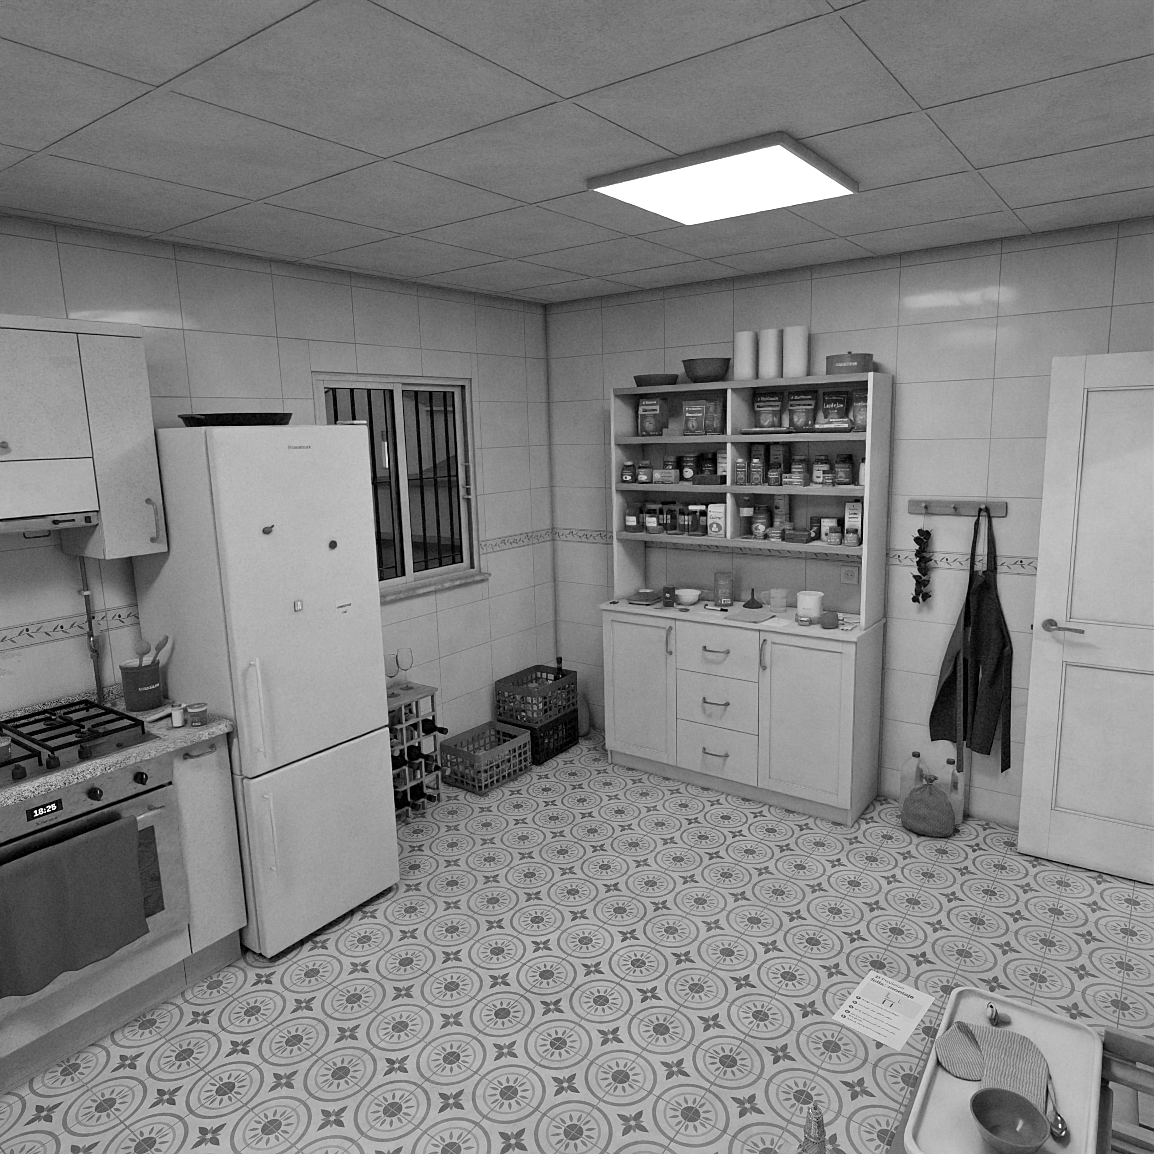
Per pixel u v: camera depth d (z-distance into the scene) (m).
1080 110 1.952
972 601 3.542
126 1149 2.124
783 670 3.760
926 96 1.840
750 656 3.841
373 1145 2.114
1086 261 3.174
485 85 1.715
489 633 4.583
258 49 1.527
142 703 2.804
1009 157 2.290
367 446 2.976
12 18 1.392
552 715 4.539
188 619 2.775
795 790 3.811
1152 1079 1.338
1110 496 3.056
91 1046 2.489
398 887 3.313
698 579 4.422
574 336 4.656
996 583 3.544
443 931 3.013
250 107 1.794
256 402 3.326
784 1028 2.482
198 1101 2.271
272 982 2.758
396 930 3.027
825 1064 2.339
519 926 3.030
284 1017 2.590
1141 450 2.980
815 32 1.523
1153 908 3.030
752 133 2.043
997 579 3.539
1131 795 3.173
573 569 4.925
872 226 3.057
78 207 2.518
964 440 3.531
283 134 1.959
